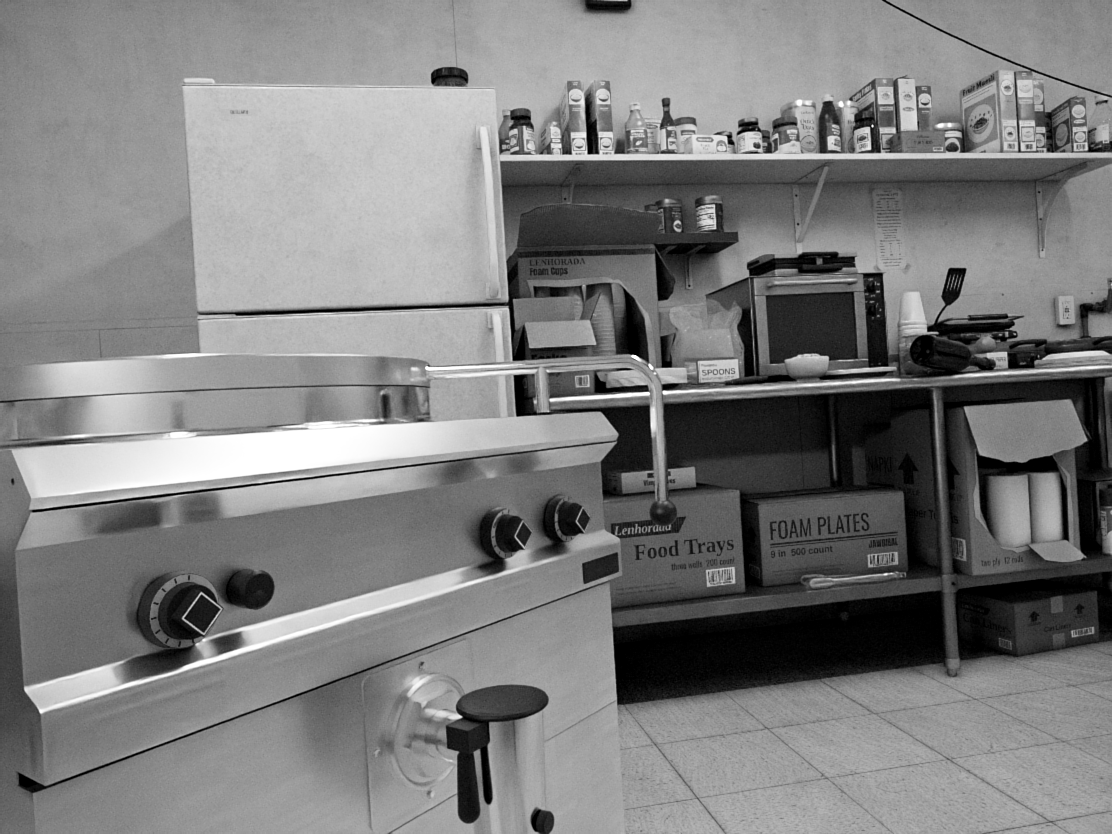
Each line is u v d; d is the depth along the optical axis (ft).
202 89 6.546
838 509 8.217
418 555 3.140
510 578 3.427
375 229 6.789
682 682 8.390
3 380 2.879
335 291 6.727
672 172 9.539
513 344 7.886
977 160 9.841
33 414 2.862
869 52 10.575
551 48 9.809
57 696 2.066
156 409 2.884
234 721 2.494
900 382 7.736
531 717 2.774
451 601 3.145
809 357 7.818
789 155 9.305
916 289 10.677
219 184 6.566
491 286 6.824
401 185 6.829
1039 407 8.077
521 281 8.287
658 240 9.358
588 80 9.890
